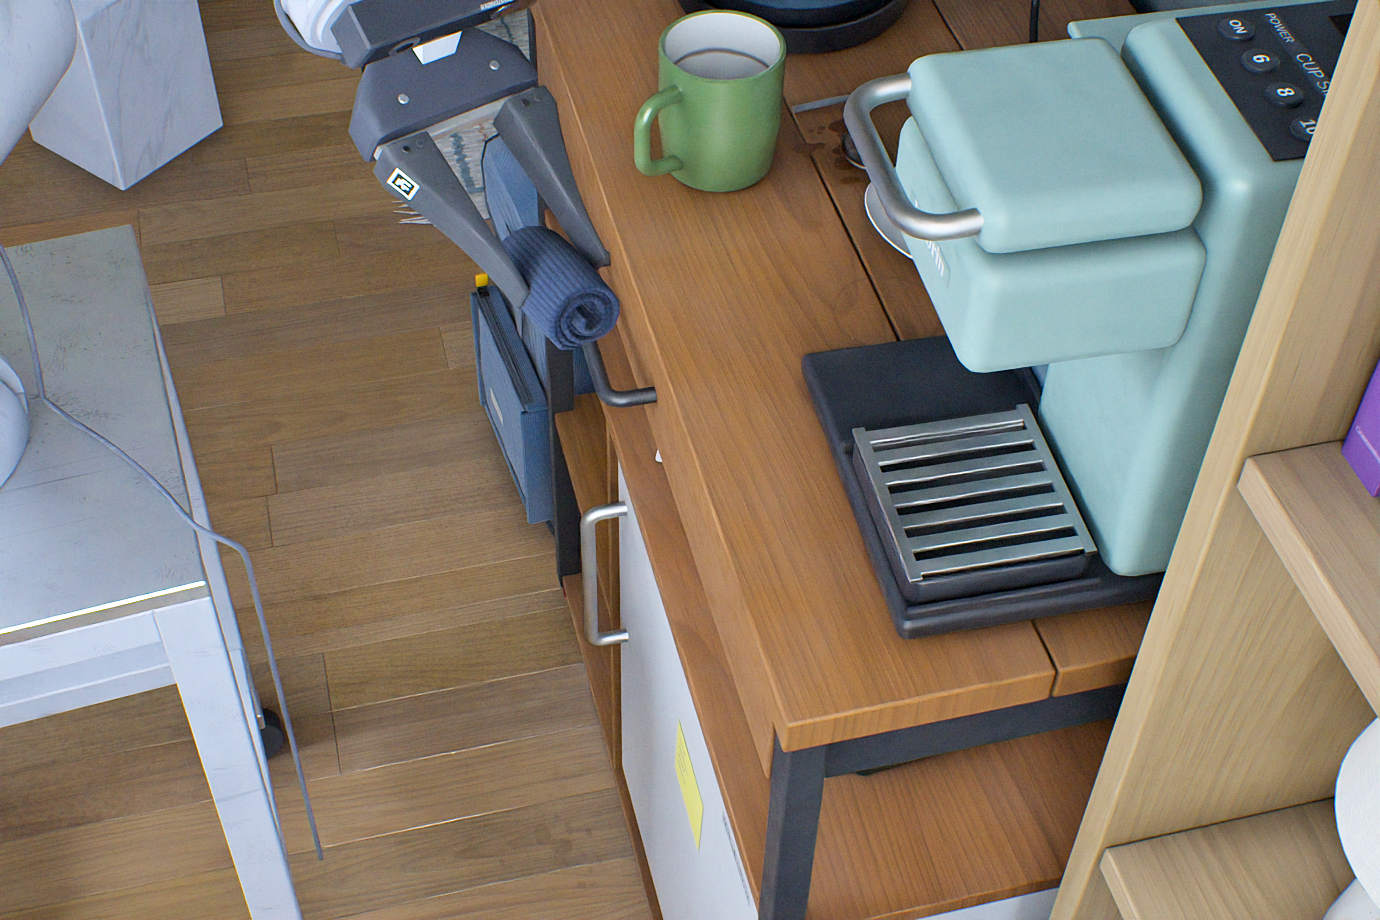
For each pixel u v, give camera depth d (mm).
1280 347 723
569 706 1978
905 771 1218
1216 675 899
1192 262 802
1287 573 847
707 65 1240
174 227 2509
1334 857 1003
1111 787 969
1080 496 992
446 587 2086
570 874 1837
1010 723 1052
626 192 1227
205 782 1901
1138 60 844
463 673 2004
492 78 1031
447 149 2632
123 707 1963
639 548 1435
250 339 2359
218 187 2570
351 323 2385
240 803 1360
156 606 1177
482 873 1836
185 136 2611
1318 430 770
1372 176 664
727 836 1255
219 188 2568
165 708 1964
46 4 1236
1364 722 975
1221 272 810
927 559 952
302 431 2249
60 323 1339
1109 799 975
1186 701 910
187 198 2552
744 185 1226
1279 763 985
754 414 1087
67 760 1916
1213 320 831
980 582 955
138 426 1270
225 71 2759
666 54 1176
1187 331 840
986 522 999
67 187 2562
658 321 1141
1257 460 768
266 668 2003
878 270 1179
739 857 1224
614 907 1813
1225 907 981
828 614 985
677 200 1223
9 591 1168
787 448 1068
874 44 1353
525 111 1035
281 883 1456
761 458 1062
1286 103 803
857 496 1016
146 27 2454
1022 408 1029
